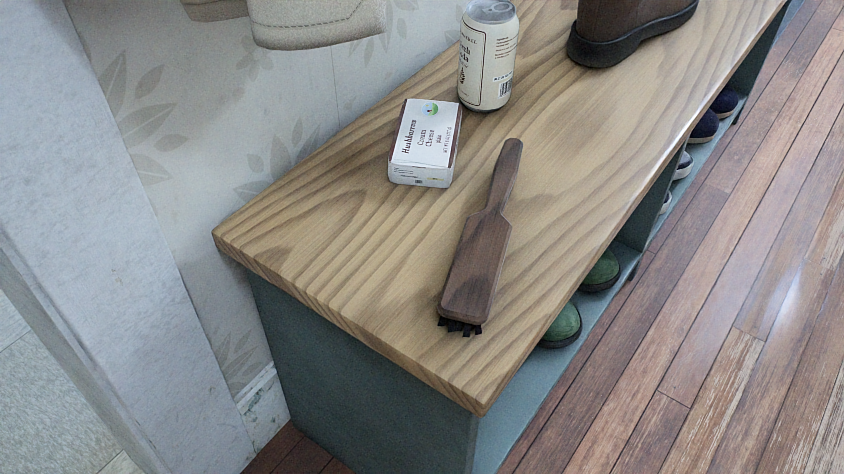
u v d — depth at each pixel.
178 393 0.748
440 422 0.663
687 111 0.803
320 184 0.713
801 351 1.104
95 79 0.490
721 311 1.158
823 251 1.254
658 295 1.181
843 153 1.445
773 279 1.207
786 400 1.043
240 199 0.714
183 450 0.809
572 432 1.005
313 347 0.749
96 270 0.571
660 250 1.253
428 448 0.726
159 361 0.696
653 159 0.743
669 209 1.213
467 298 0.572
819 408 1.034
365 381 0.717
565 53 0.887
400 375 0.651
